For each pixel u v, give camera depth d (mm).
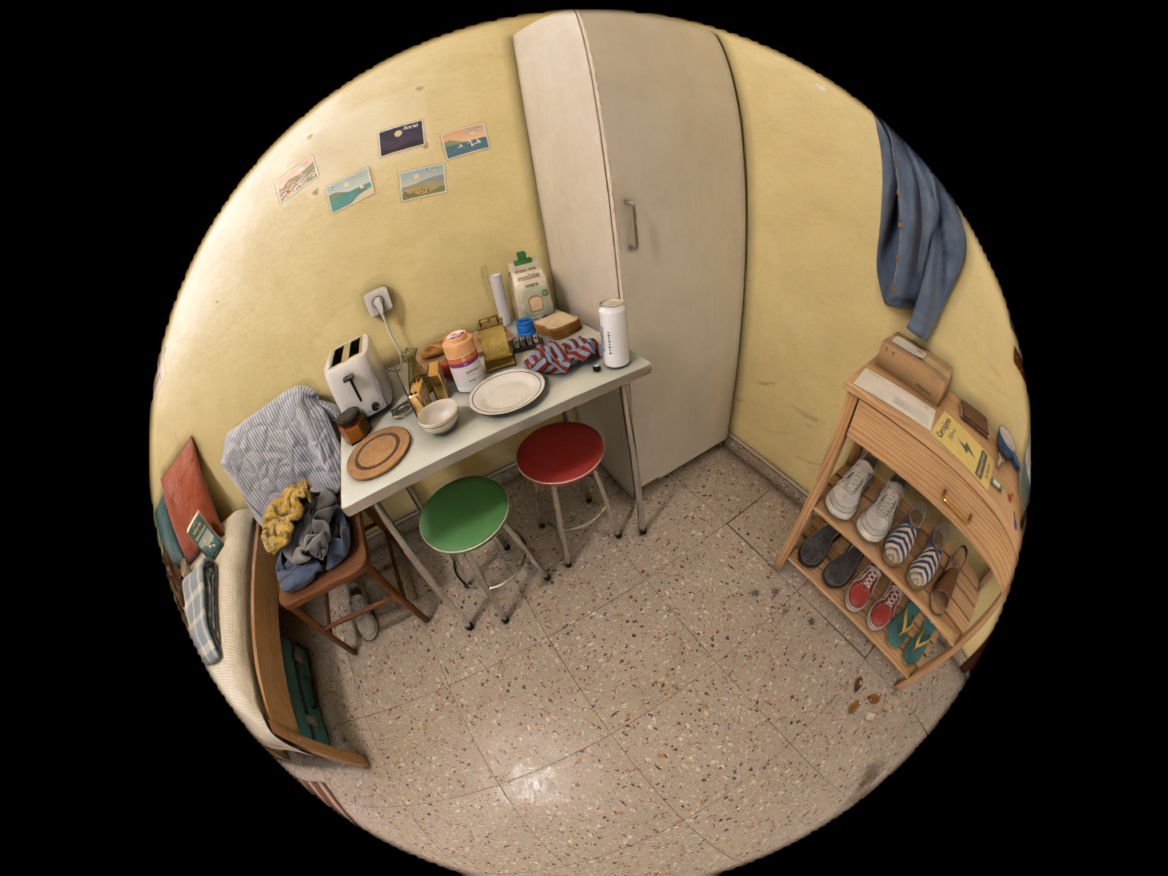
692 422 1436
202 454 781
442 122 730
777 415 1333
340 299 912
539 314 1165
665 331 1098
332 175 649
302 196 628
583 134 694
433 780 746
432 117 699
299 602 811
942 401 594
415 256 978
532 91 716
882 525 790
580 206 889
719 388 1411
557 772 793
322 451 990
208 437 782
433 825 586
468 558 990
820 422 1149
